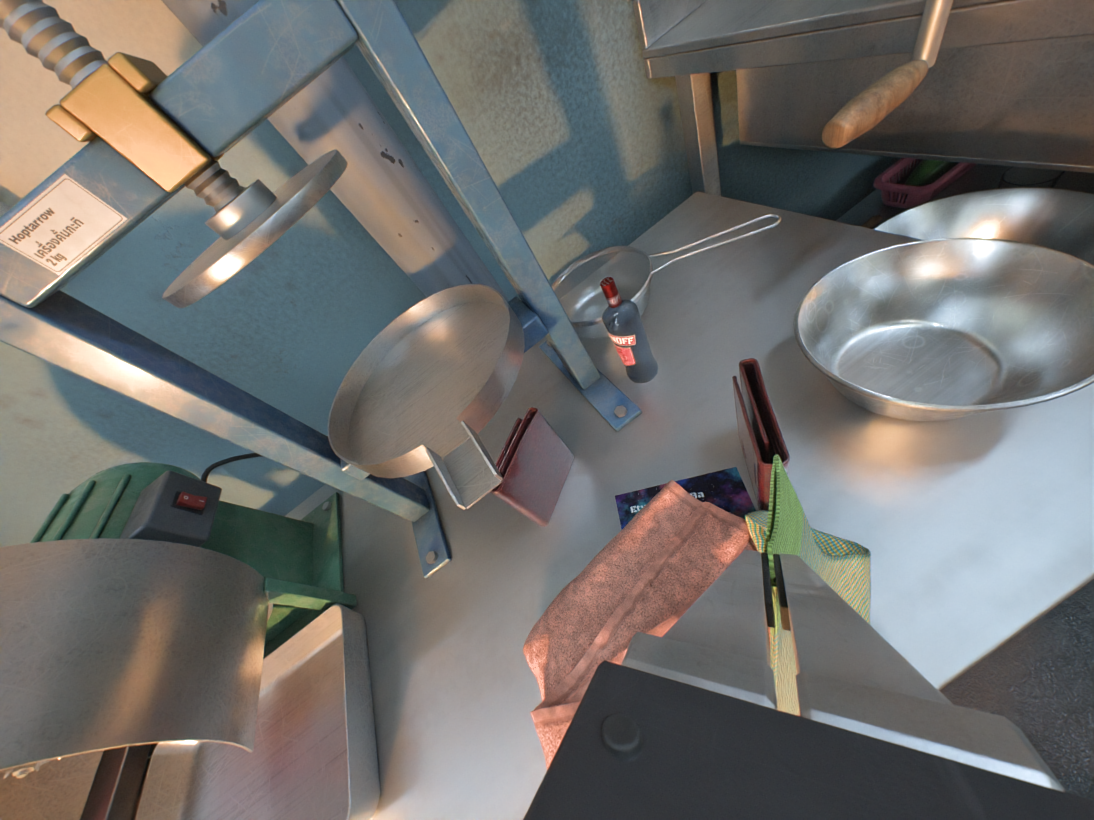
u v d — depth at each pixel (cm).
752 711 5.7
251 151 47.2
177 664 27.5
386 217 48.2
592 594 32.7
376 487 43.4
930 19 29.0
